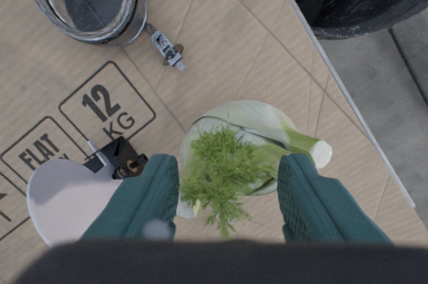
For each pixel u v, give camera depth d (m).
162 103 0.230
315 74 0.222
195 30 0.212
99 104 0.230
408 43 1.047
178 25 0.211
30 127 0.237
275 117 0.165
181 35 0.213
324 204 0.070
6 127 0.237
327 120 0.234
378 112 1.130
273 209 0.261
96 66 0.221
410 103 1.118
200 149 0.138
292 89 0.226
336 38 0.496
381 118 1.138
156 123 0.235
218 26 0.211
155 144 0.241
